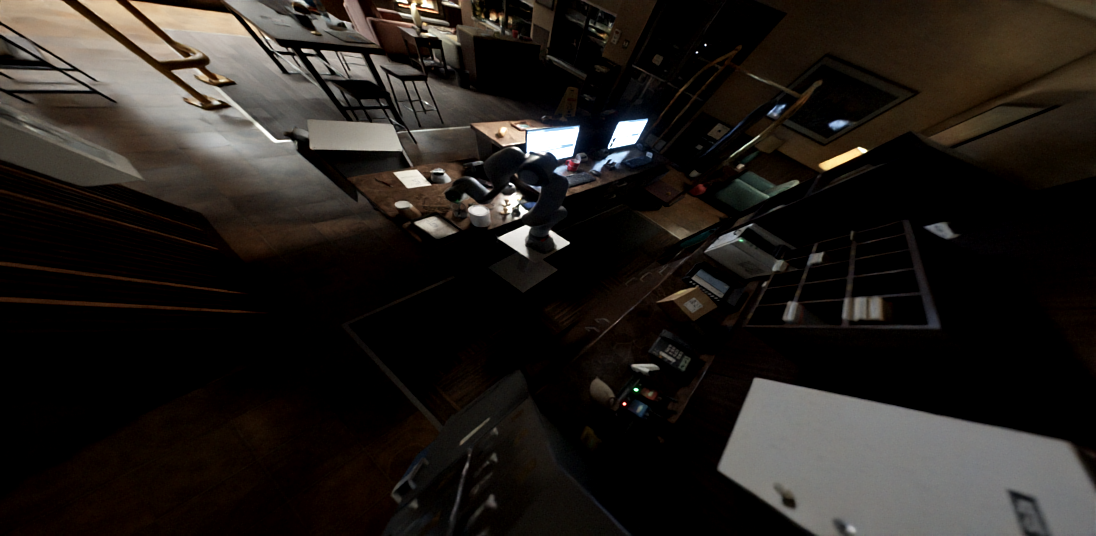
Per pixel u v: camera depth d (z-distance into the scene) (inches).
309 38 68.83
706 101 130.66
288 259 60.77
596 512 15.12
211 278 45.86
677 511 20.74
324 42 69.79
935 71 82.25
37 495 33.29
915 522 12.08
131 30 98.13
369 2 119.37
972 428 13.87
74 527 32.62
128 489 35.42
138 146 68.42
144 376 39.15
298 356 49.79
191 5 120.92
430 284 66.74
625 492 25.09
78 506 33.60
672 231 114.56
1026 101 61.13
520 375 46.81
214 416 41.87
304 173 78.07
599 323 46.70
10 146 33.68
